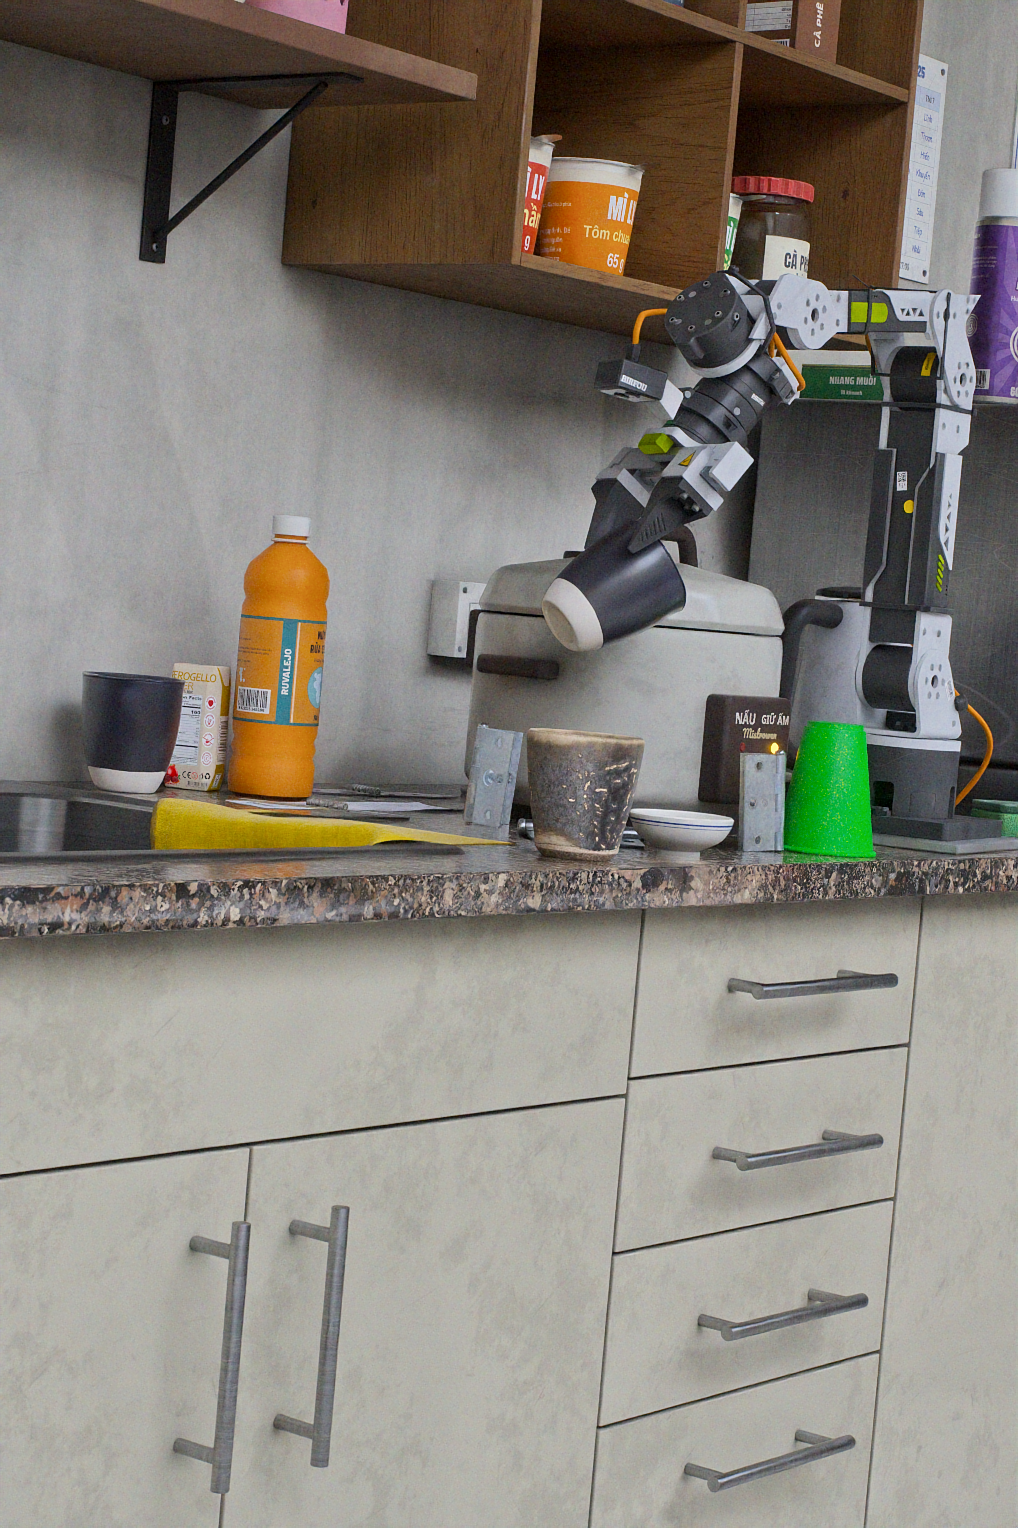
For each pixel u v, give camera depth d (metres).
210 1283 1.915
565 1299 2.222
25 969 1.763
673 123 2.810
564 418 3.044
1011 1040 2.728
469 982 2.095
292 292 2.711
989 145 3.655
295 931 1.946
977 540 3.071
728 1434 2.417
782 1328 2.466
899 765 2.647
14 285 2.451
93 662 2.562
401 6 2.613
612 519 2.433
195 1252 1.902
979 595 3.069
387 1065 2.033
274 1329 1.969
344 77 2.427
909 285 3.541
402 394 2.844
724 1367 2.402
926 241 3.556
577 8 2.679
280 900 1.872
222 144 2.623
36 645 2.509
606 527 2.431
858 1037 2.515
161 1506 1.900
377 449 2.824
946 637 2.671
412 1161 2.064
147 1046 1.849
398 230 2.612
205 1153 1.902
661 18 2.692
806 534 3.195
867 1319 2.573
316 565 2.547
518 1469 2.197
